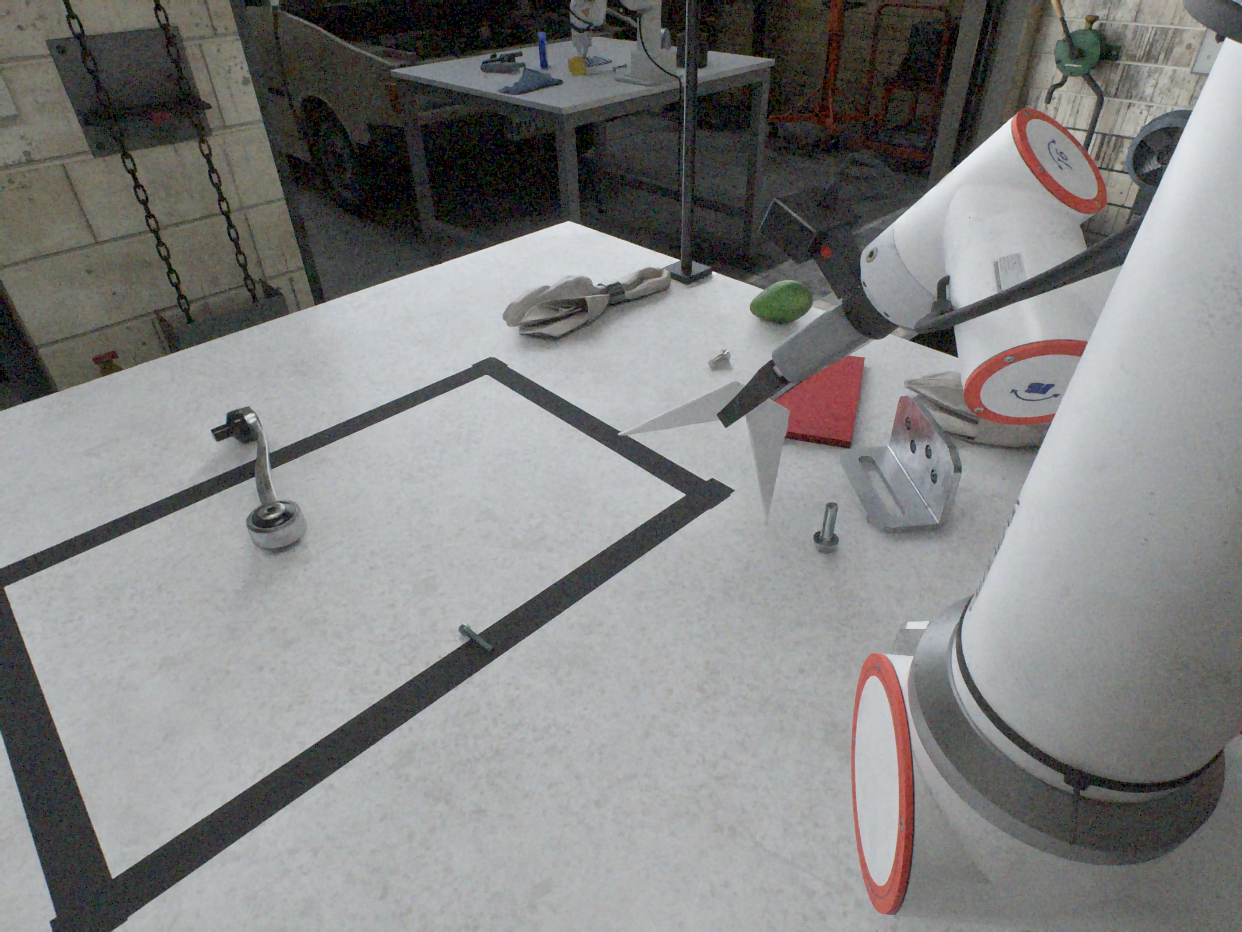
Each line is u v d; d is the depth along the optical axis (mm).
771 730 567
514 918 466
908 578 689
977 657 285
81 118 1217
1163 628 211
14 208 1210
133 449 882
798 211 591
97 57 1199
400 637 647
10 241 1224
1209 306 167
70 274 1298
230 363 1044
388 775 545
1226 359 167
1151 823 270
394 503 792
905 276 535
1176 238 173
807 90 5442
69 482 834
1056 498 227
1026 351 411
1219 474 179
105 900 480
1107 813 270
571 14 2644
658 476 818
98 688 611
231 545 745
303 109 3862
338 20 3932
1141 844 270
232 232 1447
